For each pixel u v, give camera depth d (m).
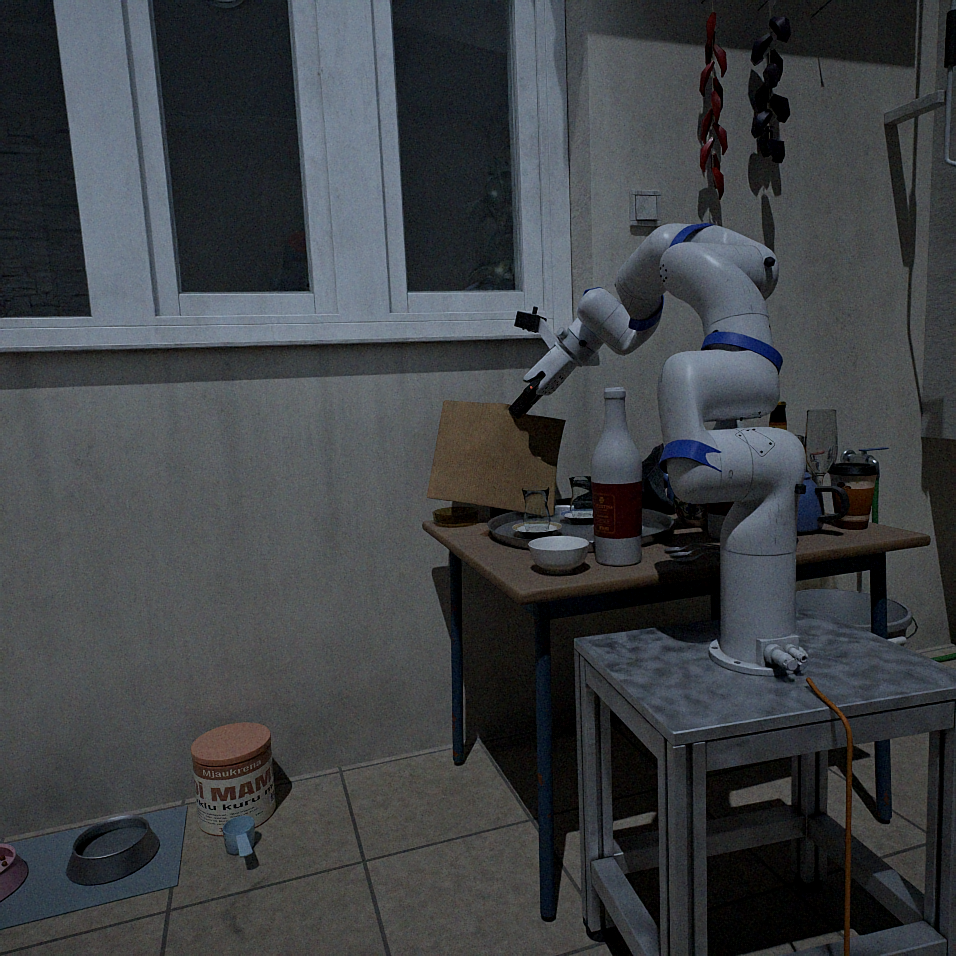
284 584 1.591
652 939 0.955
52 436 1.420
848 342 1.998
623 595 1.169
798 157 1.882
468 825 1.439
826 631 1.089
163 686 1.536
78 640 1.475
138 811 1.541
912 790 1.497
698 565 1.158
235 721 1.591
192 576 1.530
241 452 1.533
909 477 2.120
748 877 1.263
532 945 1.134
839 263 1.959
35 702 1.463
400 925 1.187
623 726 1.809
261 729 1.532
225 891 1.286
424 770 1.647
